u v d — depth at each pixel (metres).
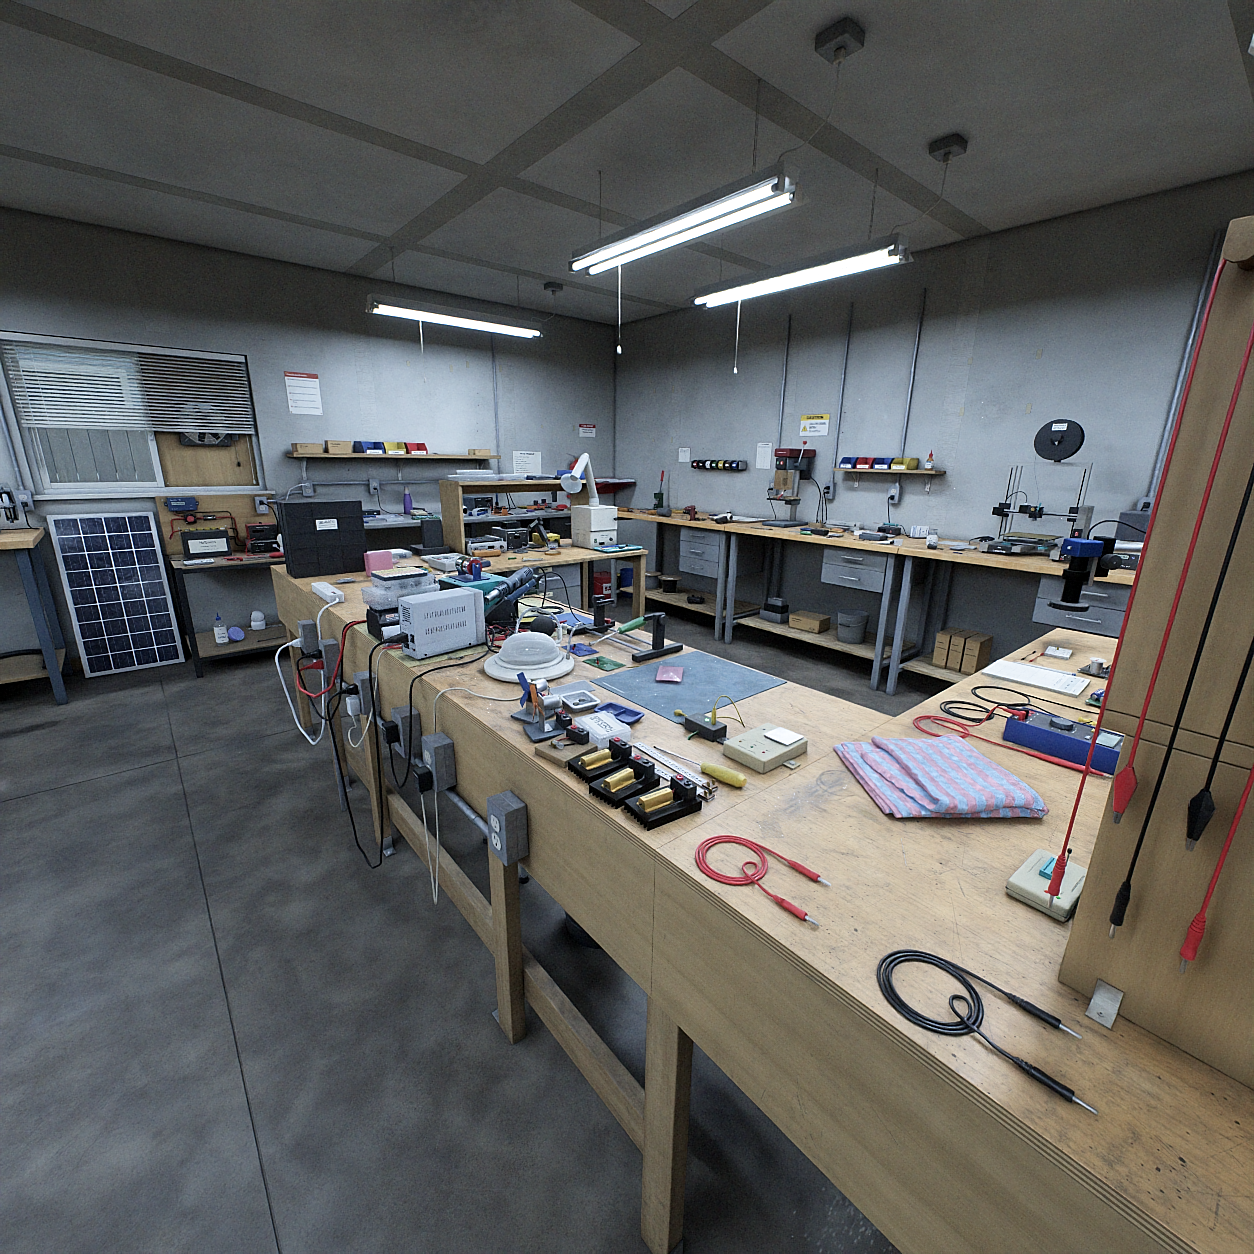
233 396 4.056
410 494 4.880
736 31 1.778
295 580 2.446
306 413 4.270
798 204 2.097
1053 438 2.958
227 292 3.836
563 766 1.008
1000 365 3.391
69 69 2.004
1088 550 1.531
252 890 1.911
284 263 3.995
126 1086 1.318
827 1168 0.657
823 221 3.187
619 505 6.218
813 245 3.547
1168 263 2.801
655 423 5.602
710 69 1.953
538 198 2.953
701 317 4.971
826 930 0.669
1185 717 0.496
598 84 2.040
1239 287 0.432
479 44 1.852
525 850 1.108
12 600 3.512
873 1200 0.614
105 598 3.690
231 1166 1.173
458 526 3.093
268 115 2.260
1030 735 1.097
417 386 4.726
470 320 4.041
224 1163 1.178
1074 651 1.675
